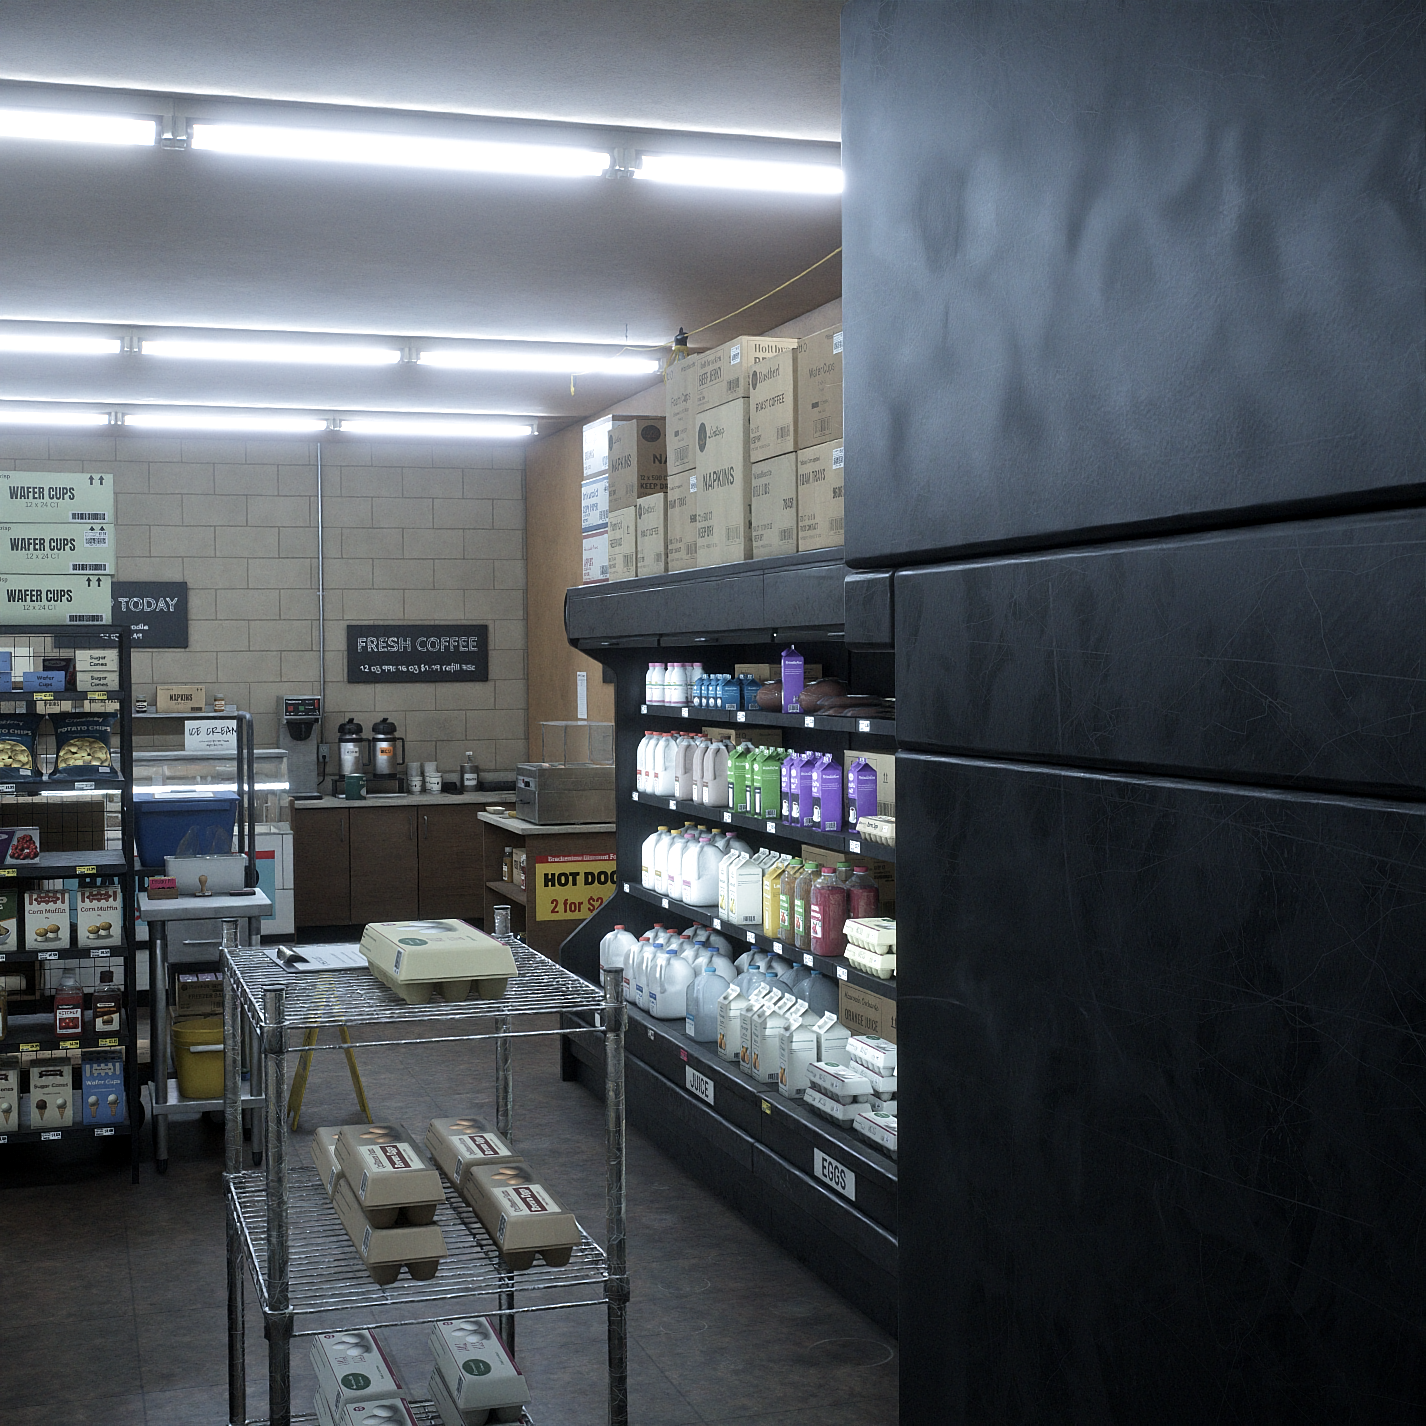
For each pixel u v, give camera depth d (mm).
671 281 7727
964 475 677
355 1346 2966
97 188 6141
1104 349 585
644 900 8462
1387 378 460
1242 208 516
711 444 6504
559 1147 7237
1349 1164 479
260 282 7677
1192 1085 546
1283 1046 504
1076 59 598
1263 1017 512
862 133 758
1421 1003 452
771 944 6636
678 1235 6116
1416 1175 455
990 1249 668
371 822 12700
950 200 685
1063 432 610
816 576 5587
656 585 7101
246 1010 2642
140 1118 7433
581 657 12261
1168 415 552
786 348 6272
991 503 658
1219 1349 535
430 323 8638
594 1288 5607
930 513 705
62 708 12549
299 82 5039
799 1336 5195
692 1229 6180
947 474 690
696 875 7561
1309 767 492
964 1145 686
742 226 6757
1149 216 560
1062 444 611
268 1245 2382
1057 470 614
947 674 693
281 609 13184
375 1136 2664
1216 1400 537
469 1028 9602
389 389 10712
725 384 6373
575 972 8378
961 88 675
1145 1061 569
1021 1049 644
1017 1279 649
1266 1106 512
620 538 7620
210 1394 4818
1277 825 505
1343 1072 481
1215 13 526
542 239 6938
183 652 13001
